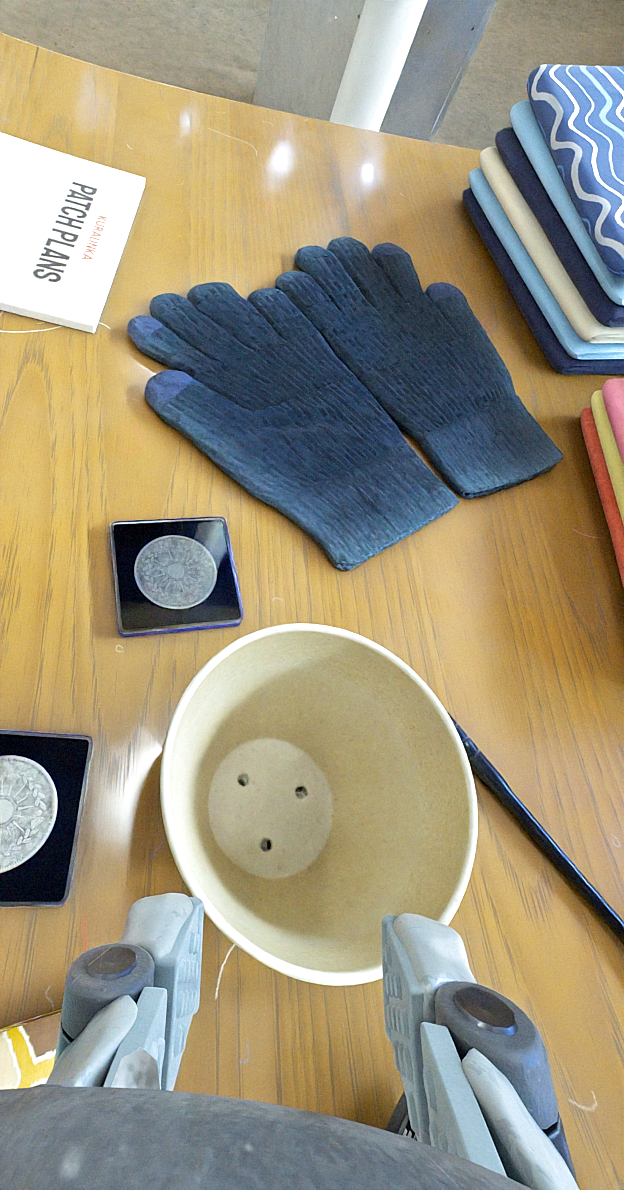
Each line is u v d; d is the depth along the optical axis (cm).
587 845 27.6
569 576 34.8
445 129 217.7
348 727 25.1
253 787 25.4
